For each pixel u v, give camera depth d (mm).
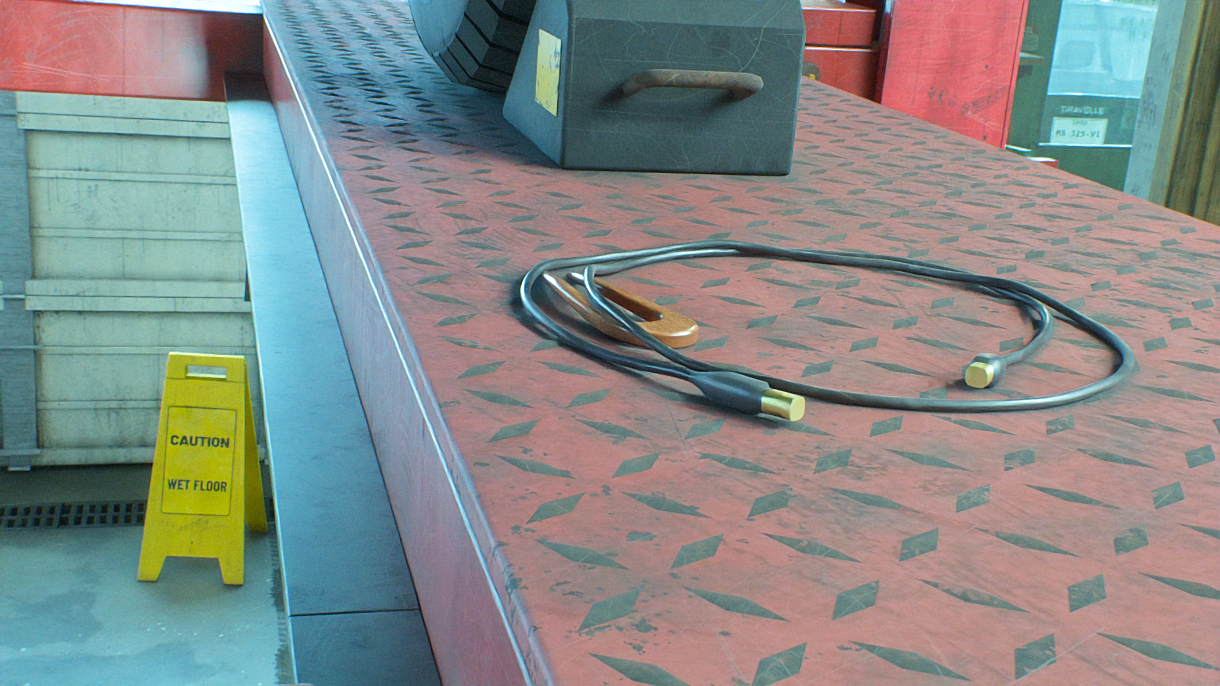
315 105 1129
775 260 768
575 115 951
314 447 698
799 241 814
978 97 2050
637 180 947
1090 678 373
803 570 418
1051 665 378
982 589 416
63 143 4875
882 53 2015
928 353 629
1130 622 404
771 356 608
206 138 4970
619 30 943
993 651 382
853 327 659
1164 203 3634
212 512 4401
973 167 1084
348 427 725
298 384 779
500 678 408
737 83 929
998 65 2044
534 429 507
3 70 1788
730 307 675
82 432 5142
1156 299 747
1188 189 3624
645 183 940
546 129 995
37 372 5053
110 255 5002
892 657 373
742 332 638
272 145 1406
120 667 3935
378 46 1515
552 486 461
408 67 1381
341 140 999
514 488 457
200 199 5019
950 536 448
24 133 4818
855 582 413
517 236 776
